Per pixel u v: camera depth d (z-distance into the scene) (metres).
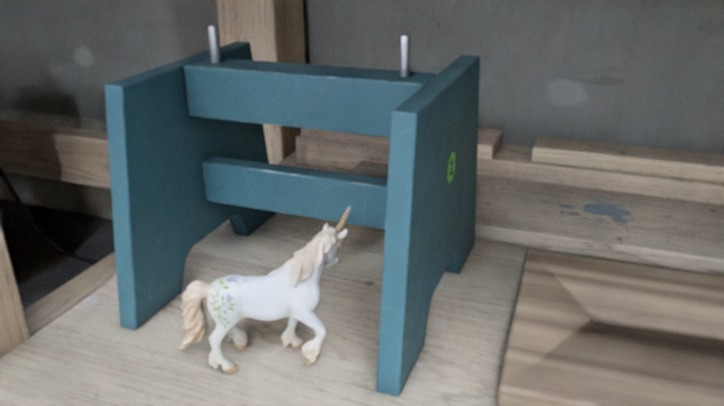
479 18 0.855
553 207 0.711
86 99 1.160
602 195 0.740
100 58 1.113
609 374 0.450
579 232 0.655
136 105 0.500
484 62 0.875
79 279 0.652
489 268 0.627
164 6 1.025
